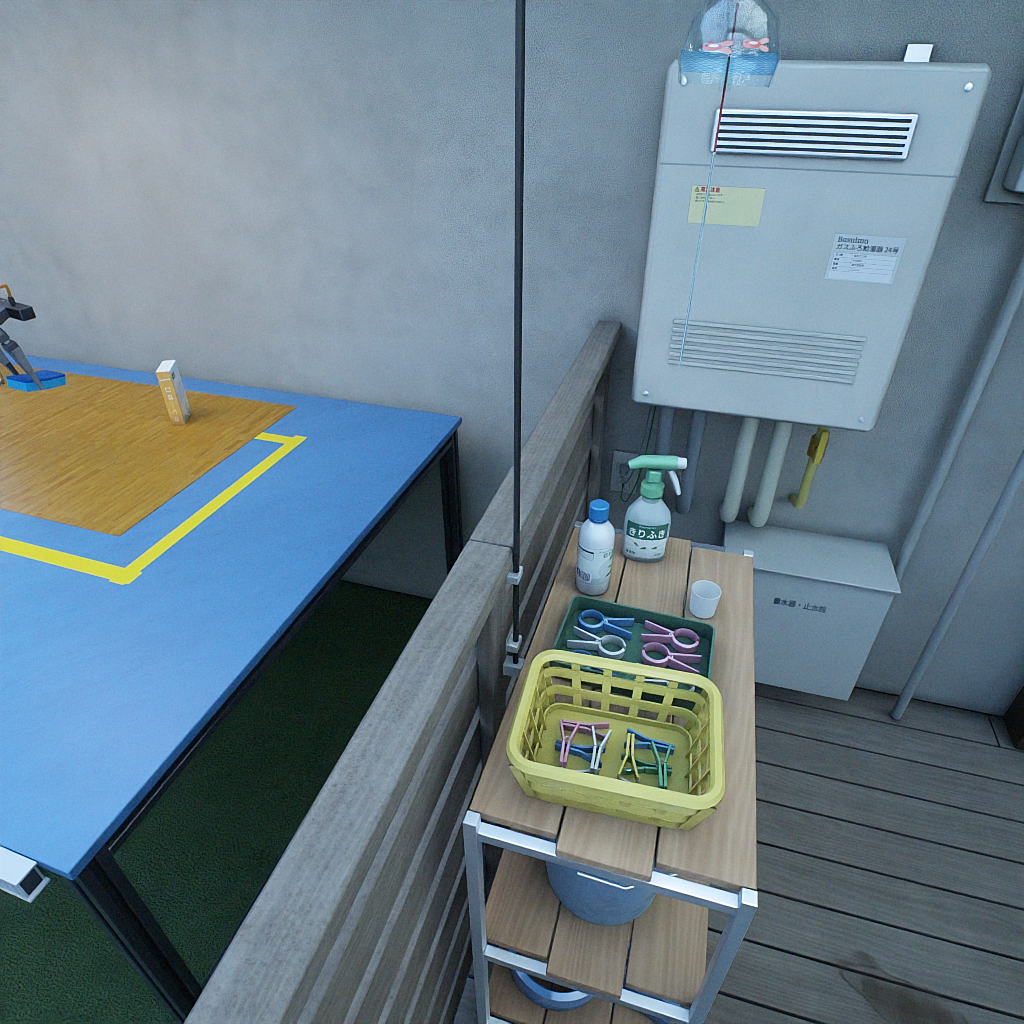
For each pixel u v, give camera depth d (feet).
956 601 5.346
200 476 4.992
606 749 2.633
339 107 4.999
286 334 6.273
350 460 5.206
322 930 1.511
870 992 4.347
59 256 6.557
